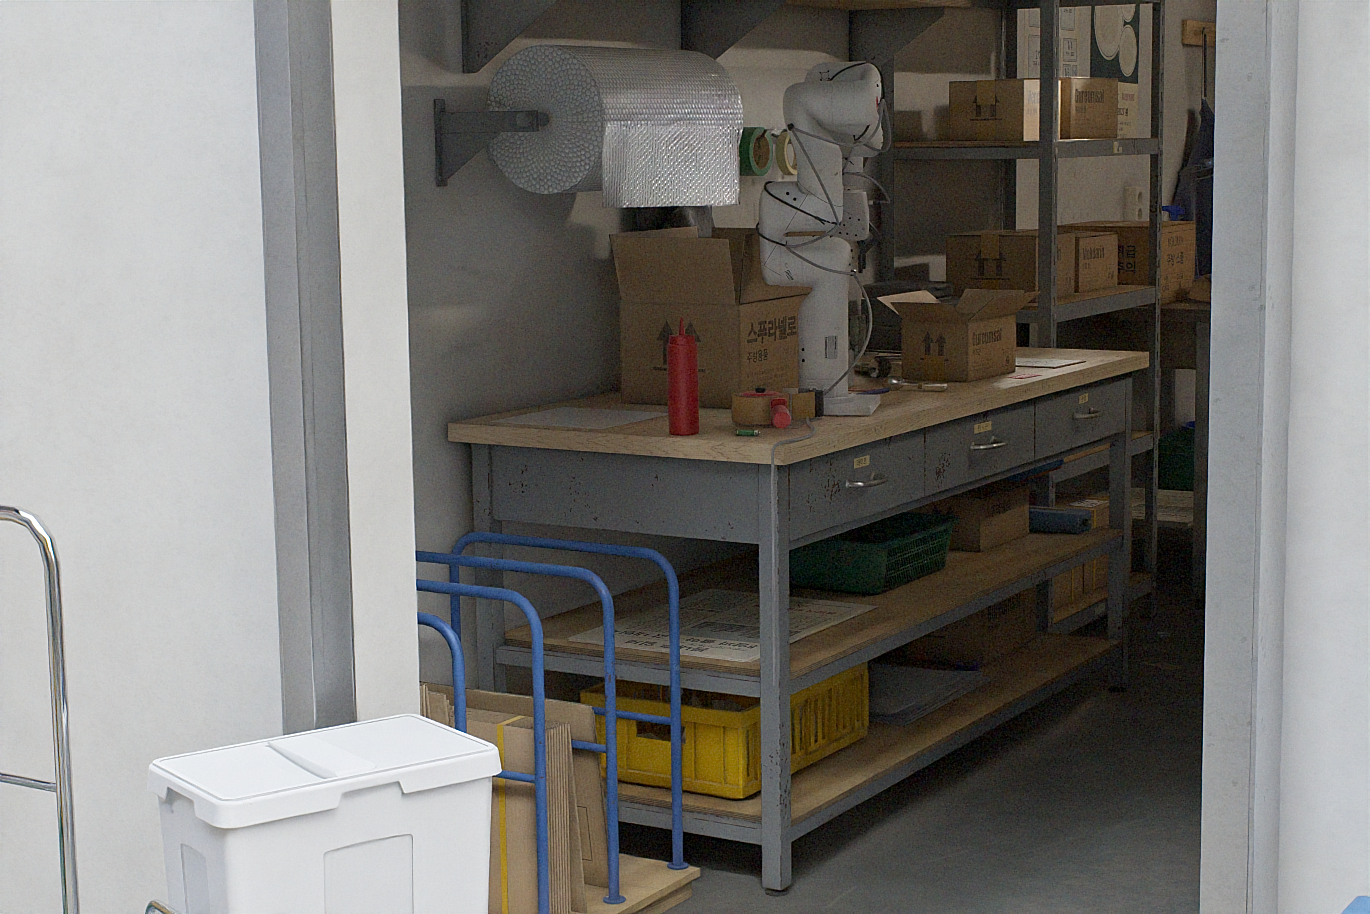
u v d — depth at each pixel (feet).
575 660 13.966
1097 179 23.227
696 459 13.332
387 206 9.909
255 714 10.193
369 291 9.841
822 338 14.257
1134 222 21.763
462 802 9.197
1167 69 24.779
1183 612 21.058
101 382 10.421
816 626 14.512
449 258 14.083
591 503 13.760
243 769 8.998
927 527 15.946
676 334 14.685
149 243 10.154
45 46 10.328
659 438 13.298
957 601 15.292
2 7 10.437
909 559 15.826
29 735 10.981
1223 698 7.533
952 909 13.144
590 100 13.513
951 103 18.771
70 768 9.525
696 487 13.357
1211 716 7.563
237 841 8.627
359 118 9.712
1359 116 7.338
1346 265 7.422
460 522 14.350
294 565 9.577
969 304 16.711
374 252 9.853
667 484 13.459
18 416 10.733
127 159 10.157
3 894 11.228
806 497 13.347
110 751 10.705
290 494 9.537
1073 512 17.755
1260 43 7.188
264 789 8.717
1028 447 16.153
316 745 9.300
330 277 9.607
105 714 10.690
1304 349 7.529
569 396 15.304
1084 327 21.512
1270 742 7.631
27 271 10.576
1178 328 21.037
